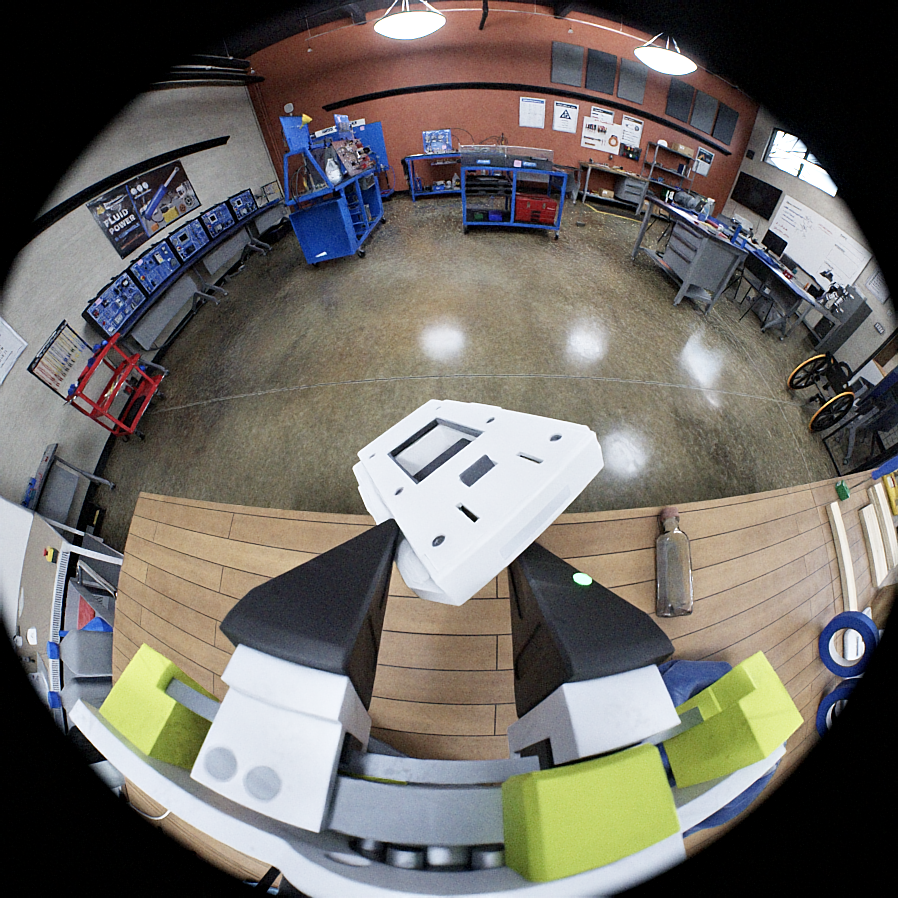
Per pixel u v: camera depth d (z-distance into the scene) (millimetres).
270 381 1754
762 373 1531
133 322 1499
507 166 1944
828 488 245
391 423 1482
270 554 311
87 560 906
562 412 1439
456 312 1917
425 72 1966
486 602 274
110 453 1680
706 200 2814
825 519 221
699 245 1376
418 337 1804
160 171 1207
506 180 2151
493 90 2274
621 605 50
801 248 1528
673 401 1430
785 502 263
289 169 3492
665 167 2830
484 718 210
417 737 202
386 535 81
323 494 1315
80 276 894
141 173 975
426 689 231
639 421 1379
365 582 56
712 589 237
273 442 1493
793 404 1345
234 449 1499
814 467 1043
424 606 276
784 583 204
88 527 1246
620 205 4054
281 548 314
